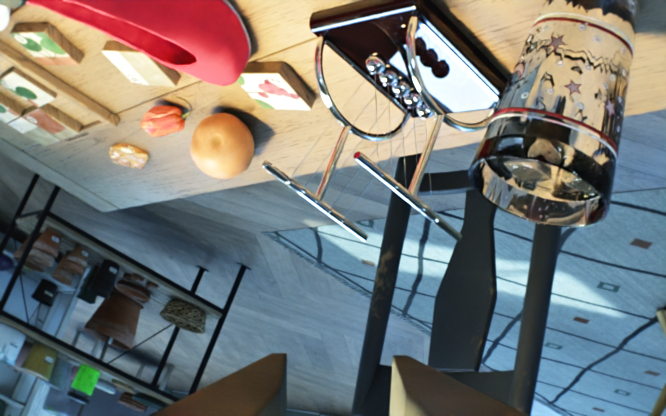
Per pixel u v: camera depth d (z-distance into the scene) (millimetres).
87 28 963
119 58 967
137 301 5820
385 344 4795
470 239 1401
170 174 1274
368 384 1454
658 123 2154
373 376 1458
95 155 1313
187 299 4220
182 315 4222
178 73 983
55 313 5842
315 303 4558
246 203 3630
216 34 815
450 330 1374
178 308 4238
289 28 828
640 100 735
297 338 5351
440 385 88
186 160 1206
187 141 1147
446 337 1376
